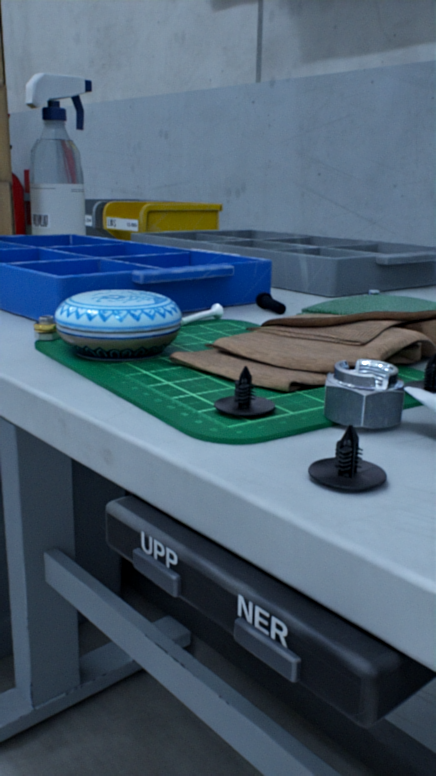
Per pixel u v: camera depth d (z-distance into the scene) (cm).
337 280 70.3
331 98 106.5
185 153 134.1
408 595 20.8
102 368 41.2
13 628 130.2
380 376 34.0
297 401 35.8
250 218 123.8
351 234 107.9
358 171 105.0
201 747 128.1
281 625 23.5
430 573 20.7
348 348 41.8
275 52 113.3
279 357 40.6
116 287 55.3
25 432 115.9
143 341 41.8
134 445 30.9
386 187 101.8
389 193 101.6
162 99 136.5
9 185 90.9
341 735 128.5
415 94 95.9
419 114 96.0
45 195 101.1
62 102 164.2
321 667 22.4
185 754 126.4
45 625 127.4
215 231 105.4
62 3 157.2
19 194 175.6
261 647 24.1
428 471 28.1
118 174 151.9
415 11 94.0
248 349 42.0
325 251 84.8
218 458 29.0
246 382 33.5
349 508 24.8
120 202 113.5
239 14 117.8
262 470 27.9
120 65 144.9
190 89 130.1
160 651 98.8
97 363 42.3
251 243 94.3
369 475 27.1
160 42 134.2
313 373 39.0
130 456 31.3
